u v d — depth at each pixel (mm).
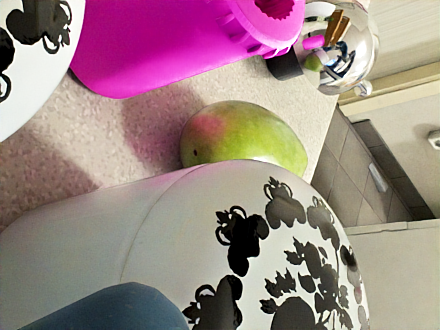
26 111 118
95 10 225
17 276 173
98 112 250
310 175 369
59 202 204
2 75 109
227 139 251
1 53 109
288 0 219
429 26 2051
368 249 1408
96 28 224
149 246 144
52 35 120
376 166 2474
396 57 2186
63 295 154
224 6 188
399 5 2030
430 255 1304
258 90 345
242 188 159
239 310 142
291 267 161
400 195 2592
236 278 144
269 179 169
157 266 139
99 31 224
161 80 232
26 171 218
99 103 251
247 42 197
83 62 234
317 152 381
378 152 2445
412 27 2075
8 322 166
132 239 150
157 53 215
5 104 111
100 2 224
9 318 167
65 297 154
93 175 241
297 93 378
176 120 286
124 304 59
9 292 172
